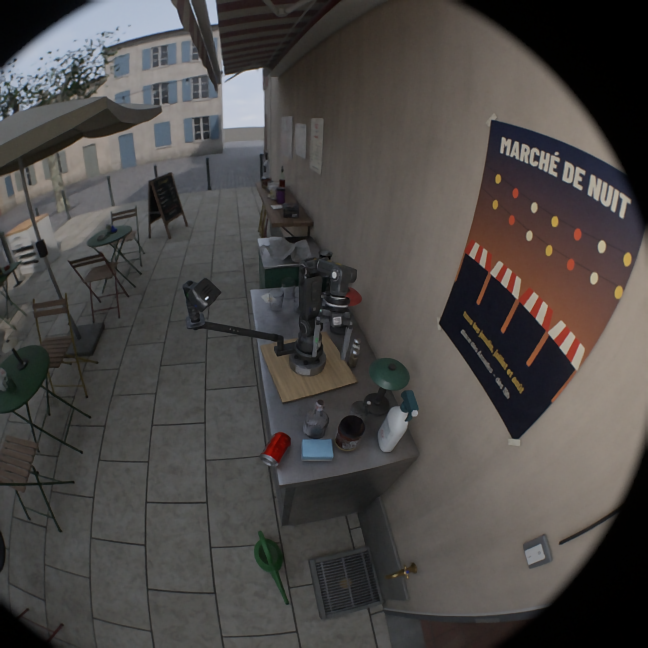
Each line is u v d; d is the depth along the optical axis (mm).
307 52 1344
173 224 5051
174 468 1730
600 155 149
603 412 232
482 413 592
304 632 931
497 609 316
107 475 1626
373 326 1255
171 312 2986
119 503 1487
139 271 3606
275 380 1152
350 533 1411
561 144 228
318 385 1132
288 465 893
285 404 1078
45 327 2818
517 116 299
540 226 357
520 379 463
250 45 1290
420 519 844
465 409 663
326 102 1304
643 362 148
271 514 1523
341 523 1465
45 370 1402
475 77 345
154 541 1330
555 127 221
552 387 368
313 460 900
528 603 228
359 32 691
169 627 897
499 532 445
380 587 1063
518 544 364
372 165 1009
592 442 247
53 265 4137
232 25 844
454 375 715
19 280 3854
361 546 1338
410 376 967
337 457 911
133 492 1563
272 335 1089
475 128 437
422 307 858
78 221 6099
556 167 266
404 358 1004
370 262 1206
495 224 484
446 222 665
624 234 160
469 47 295
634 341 170
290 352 1164
